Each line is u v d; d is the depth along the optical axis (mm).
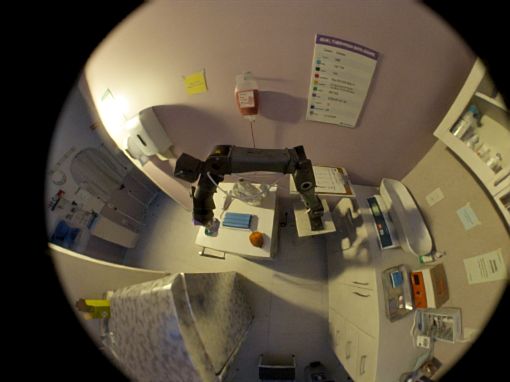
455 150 167
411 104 263
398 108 306
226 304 579
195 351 159
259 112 435
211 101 368
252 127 499
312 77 296
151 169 717
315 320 811
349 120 424
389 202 527
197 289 429
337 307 685
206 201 303
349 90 312
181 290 334
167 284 299
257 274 1123
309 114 431
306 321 810
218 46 181
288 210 1226
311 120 454
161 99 289
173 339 150
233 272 1009
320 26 134
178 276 368
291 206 1167
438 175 367
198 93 324
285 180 834
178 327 192
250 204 668
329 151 594
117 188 862
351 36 140
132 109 255
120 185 918
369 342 251
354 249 681
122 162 904
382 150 523
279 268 1173
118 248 781
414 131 362
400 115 328
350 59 211
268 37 178
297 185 317
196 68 231
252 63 257
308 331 737
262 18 117
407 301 280
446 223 301
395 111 323
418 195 534
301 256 1204
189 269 1056
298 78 307
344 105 371
